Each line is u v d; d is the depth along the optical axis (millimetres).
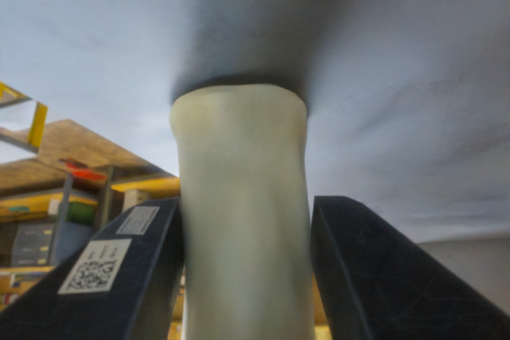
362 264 72
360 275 69
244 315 81
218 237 91
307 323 92
